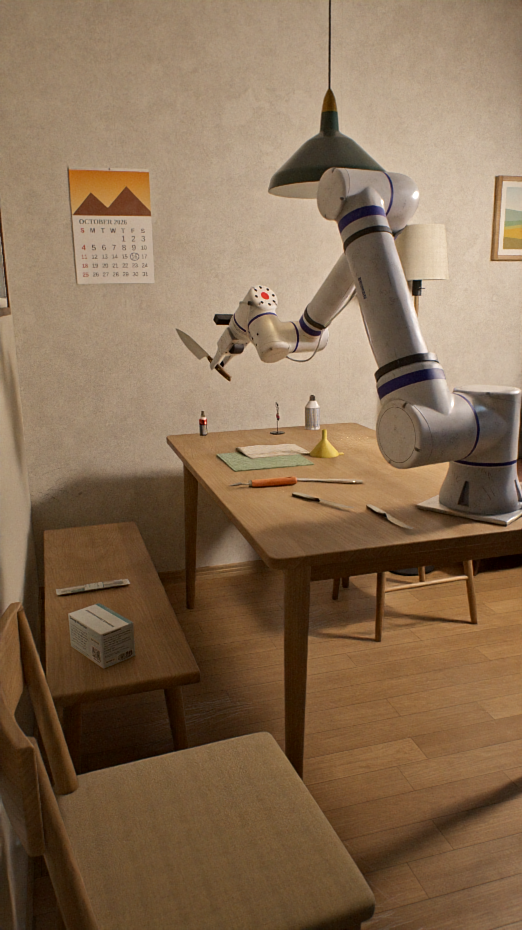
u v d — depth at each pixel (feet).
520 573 10.298
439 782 5.923
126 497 9.706
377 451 7.791
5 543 5.255
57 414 9.203
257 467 7.101
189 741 6.532
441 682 7.447
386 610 9.170
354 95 9.386
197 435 8.889
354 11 9.151
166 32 8.580
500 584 9.923
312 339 7.184
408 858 5.130
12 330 8.533
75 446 9.358
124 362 9.300
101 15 8.344
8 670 3.258
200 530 10.119
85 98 8.488
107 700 7.226
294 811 3.570
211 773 3.855
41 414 9.146
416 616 8.984
